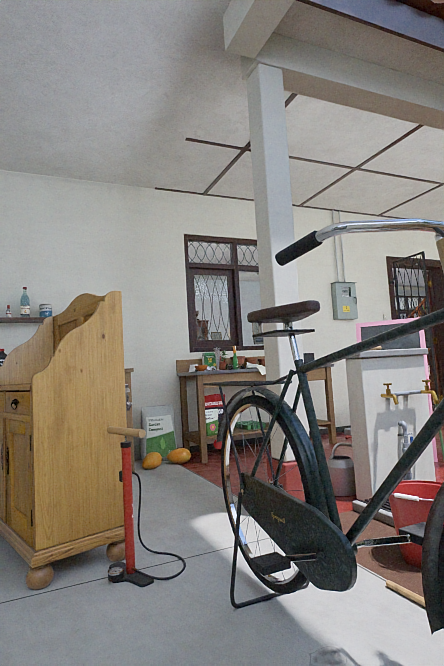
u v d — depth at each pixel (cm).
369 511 102.7
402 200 514.0
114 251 418.3
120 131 335.3
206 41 249.2
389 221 76.7
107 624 138.3
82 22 230.9
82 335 185.2
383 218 566.8
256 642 124.8
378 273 553.4
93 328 188.7
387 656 115.6
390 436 248.4
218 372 386.7
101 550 198.1
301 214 513.5
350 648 119.7
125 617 141.7
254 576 164.6
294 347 132.3
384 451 245.5
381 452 244.5
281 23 239.4
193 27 238.6
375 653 117.1
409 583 152.8
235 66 271.1
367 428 242.3
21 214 387.6
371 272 548.8
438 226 78.6
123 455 174.2
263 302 239.9
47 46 246.0
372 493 239.3
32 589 163.3
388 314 553.2
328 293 517.8
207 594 153.3
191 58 262.0
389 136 366.2
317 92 270.0
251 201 487.1
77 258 403.5
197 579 164.9
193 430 432.1
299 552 121.7
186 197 455.1
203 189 450.5
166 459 396.3
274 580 145.4
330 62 260.5
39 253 390.4
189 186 441.3
